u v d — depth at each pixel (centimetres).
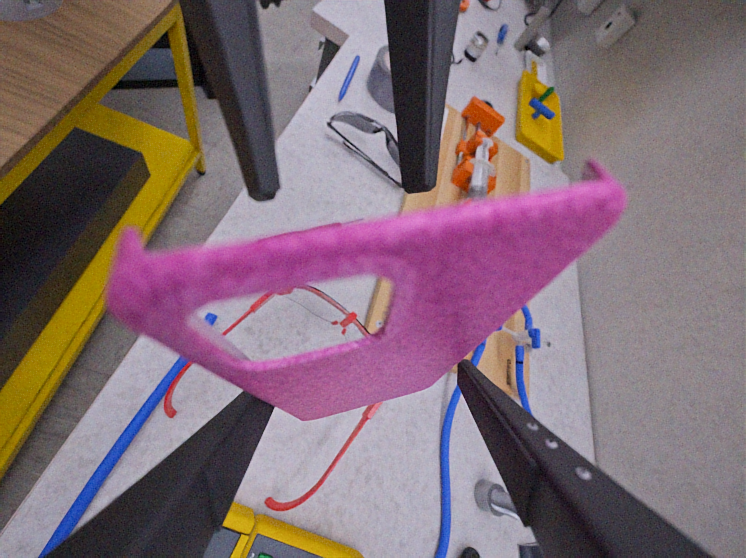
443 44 7.7
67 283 70.6
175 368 25.0
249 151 5.7
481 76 75.5
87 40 51.7
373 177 44.0
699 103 49.7
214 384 26.4
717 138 44.9
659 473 35.2
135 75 110.3
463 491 32.1
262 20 159.1
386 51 48.8
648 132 56.2
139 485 6.1
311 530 25.4
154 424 23.8
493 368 37.7
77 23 52.1
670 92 55.6
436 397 34.9
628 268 48.6
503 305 6.4
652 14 68.7
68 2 52.8
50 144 46.3
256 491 24.9
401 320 5.4
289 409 10.7
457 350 9.3
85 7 53.8
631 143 58.6
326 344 31.9
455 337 7.8
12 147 41.4
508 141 64.7
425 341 7.4
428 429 33.0
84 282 74.4
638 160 55.6
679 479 33.5
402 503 29.2
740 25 49.2
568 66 92.2
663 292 42.7
